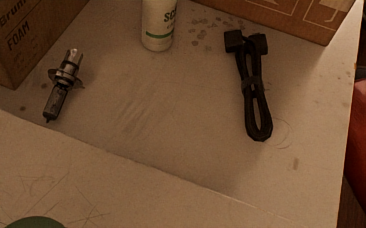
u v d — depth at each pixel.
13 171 0.380
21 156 0.390
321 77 0.511
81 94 0.462
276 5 0.519
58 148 0.398
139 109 0.458
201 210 0.375
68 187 0.376
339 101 0.492
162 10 0.447
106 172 0.388
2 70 0.424
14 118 0.413
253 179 0.421
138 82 0.480
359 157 0.765
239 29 0.548
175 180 0.390
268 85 0.496
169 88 0.479
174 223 0.366
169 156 0.427
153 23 0.465
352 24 0.575
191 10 0.560
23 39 0.431
